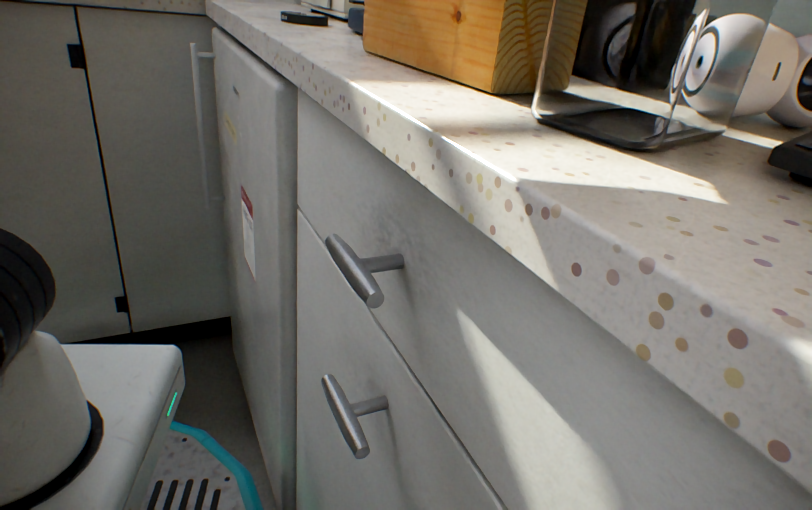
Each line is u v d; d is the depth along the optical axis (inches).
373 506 20.83
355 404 17.56
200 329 58.44
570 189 8.64
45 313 19.34
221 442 46.63
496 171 9.27
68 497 19.33
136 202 46.73
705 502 7.29
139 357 26.37
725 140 13.63
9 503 18.66
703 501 7.31
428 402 15.09
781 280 6.42
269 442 38.92
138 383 24.79
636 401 8.17
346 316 21.02
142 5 39.59
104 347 26.74
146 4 39.67
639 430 8.19
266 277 31.71
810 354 5.07
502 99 15.32
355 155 17.94
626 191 8.88
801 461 5.23
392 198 15.59
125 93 42.50
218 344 58.42
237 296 45.80
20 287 17.51
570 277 7.88
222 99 39.52
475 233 11.74
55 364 20.51
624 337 7.08
